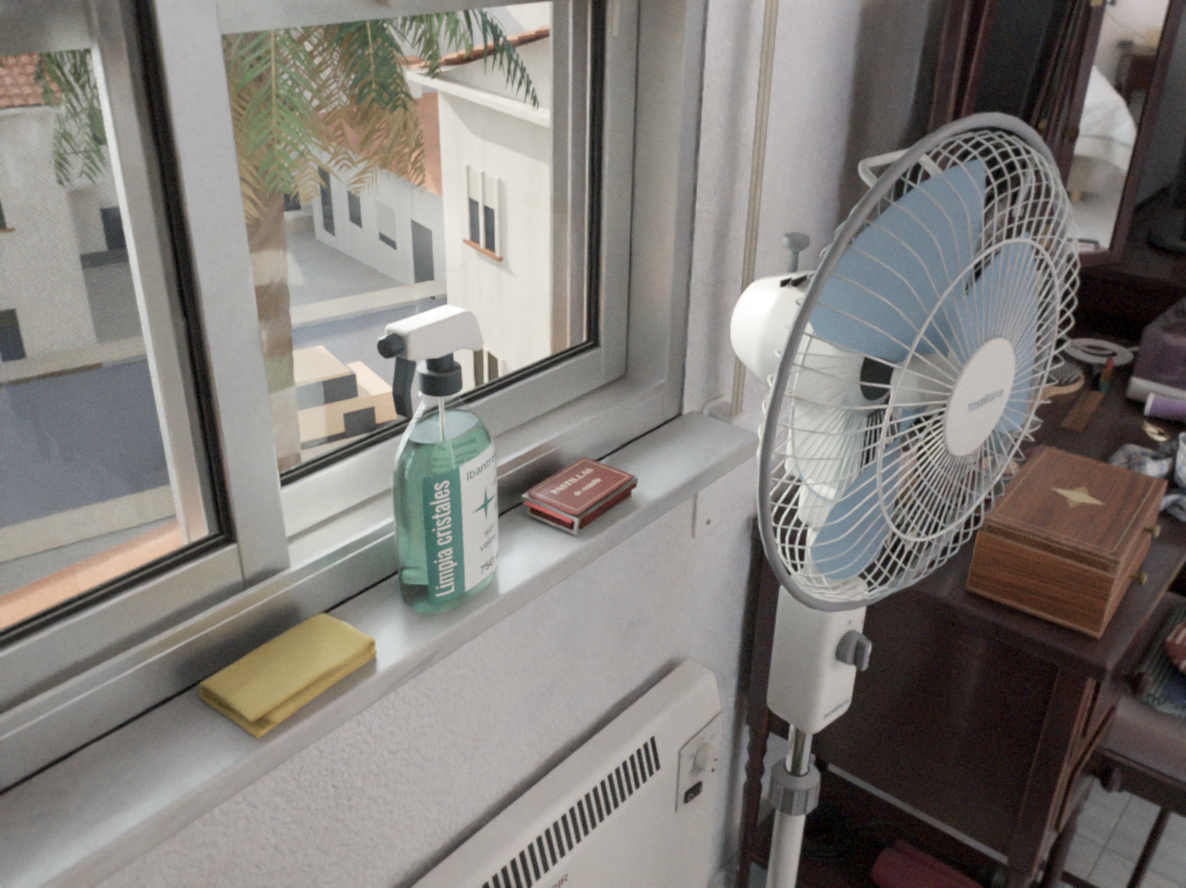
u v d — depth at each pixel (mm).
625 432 1148
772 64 1080
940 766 1384
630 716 1281
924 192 759
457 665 1040
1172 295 1963
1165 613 1729
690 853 1430
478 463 856
